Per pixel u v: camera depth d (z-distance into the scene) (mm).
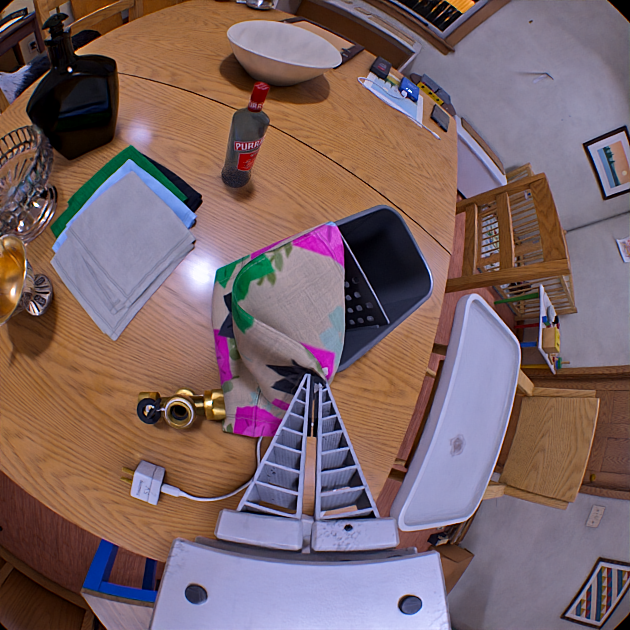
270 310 151
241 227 298
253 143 220
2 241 109
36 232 179
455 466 395
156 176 247
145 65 244
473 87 1092
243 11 349
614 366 915
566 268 389
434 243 439
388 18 831
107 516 180
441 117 568
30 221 165
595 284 1266
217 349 257
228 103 307
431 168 484
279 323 152
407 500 319
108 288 221
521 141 1259
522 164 1444
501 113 1155
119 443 211
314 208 342
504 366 495
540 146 1171
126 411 221
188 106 279
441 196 479
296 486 91
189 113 280
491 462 442
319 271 161
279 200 323
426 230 435
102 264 215
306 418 111
